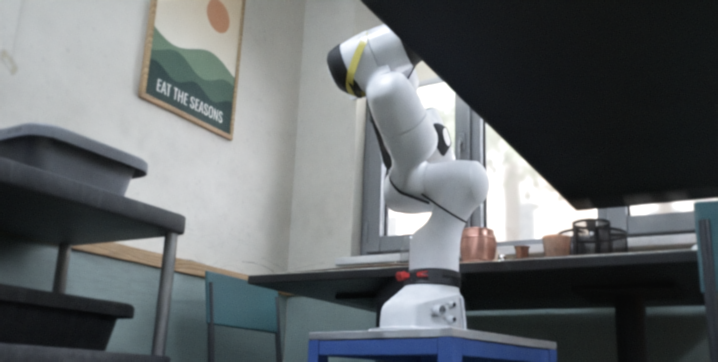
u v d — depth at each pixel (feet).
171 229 5.359
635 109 2.154
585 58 1.840
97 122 6.833
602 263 4.796
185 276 7.633
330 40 9.994
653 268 4.794
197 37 8.175
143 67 7.389
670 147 2.470
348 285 6.146
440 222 4.924
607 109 2.162
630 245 7.022
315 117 9.776
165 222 5.303
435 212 4.939
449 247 4.917
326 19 10.133
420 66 9.027
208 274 7.270
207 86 8.243
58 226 5.374
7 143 4.778
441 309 4.678
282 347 9.036
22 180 4.292
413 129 4.710
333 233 9.134
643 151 2.520
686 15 1.616
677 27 1.669
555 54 1.825
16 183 4.258
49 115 6.366
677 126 2.277
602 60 1.848
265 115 9.265
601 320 7.171
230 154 8.554
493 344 4.349
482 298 6.674
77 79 6.677
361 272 5.735
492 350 4.331
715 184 2.874
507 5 1.602
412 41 1.784
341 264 8.684
